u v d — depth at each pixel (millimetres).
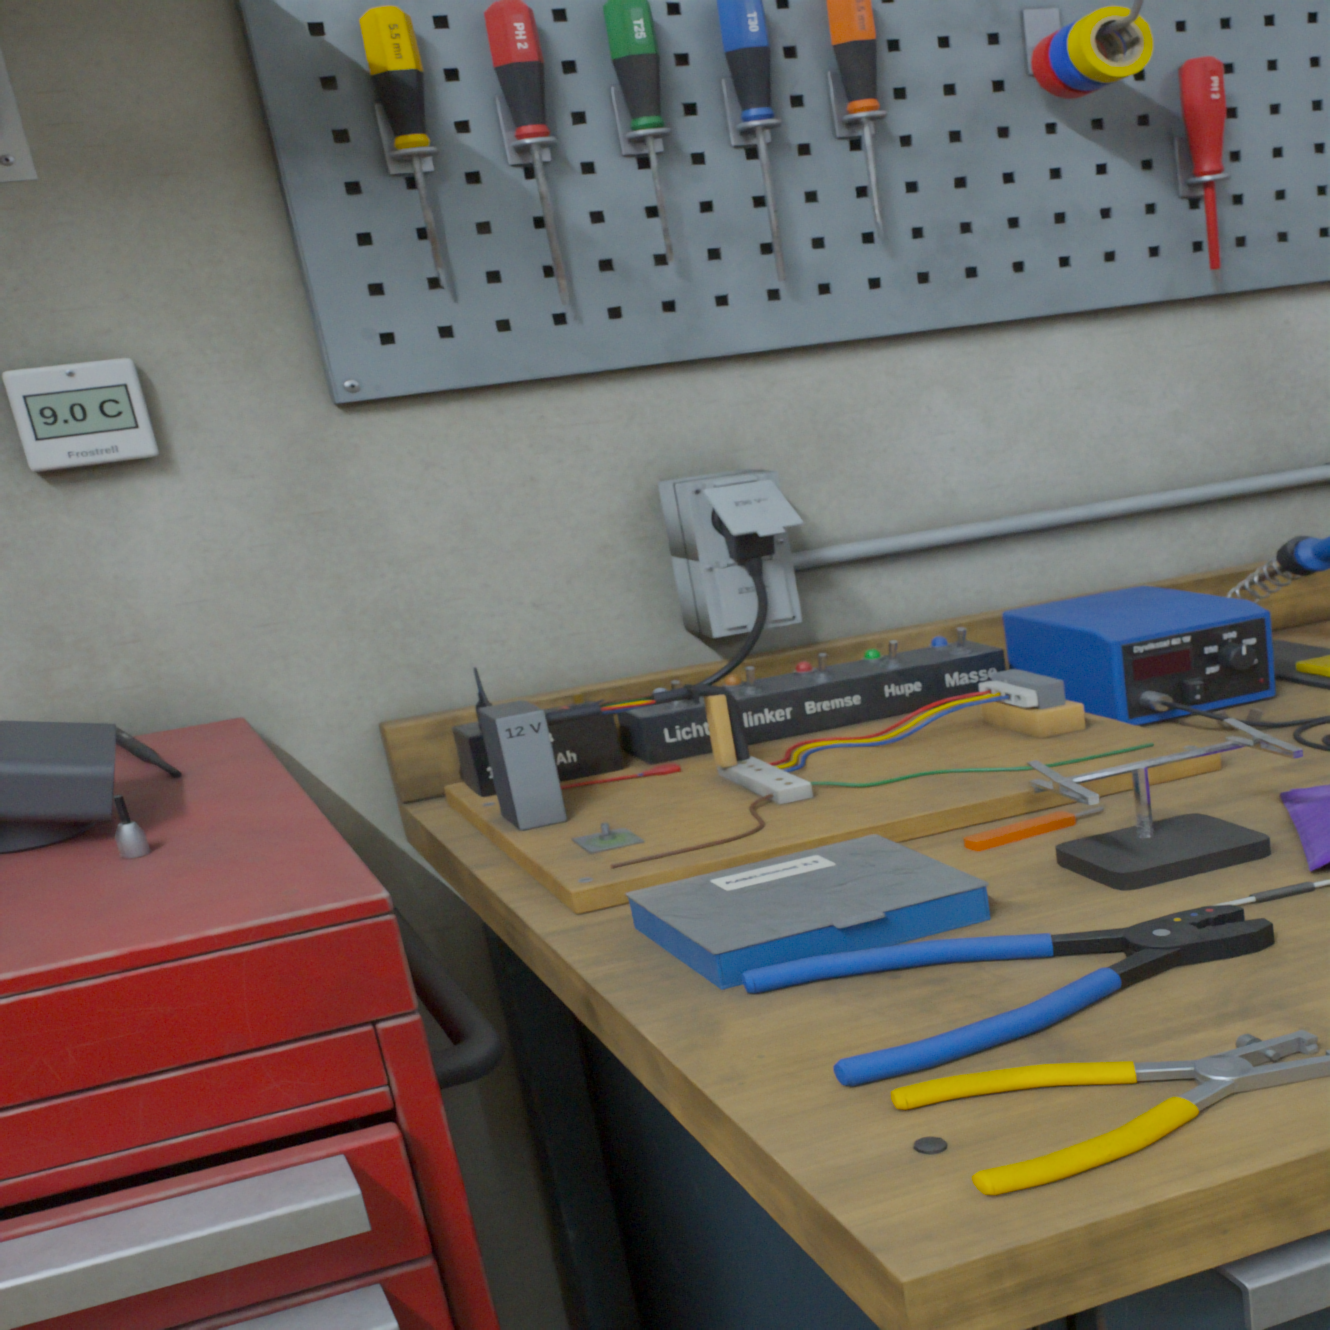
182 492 1054
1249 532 1337
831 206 1139
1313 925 743
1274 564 1200
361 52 1015
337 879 707
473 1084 1223
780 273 1119
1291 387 1317
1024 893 826
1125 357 1260
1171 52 1197
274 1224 642
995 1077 619
